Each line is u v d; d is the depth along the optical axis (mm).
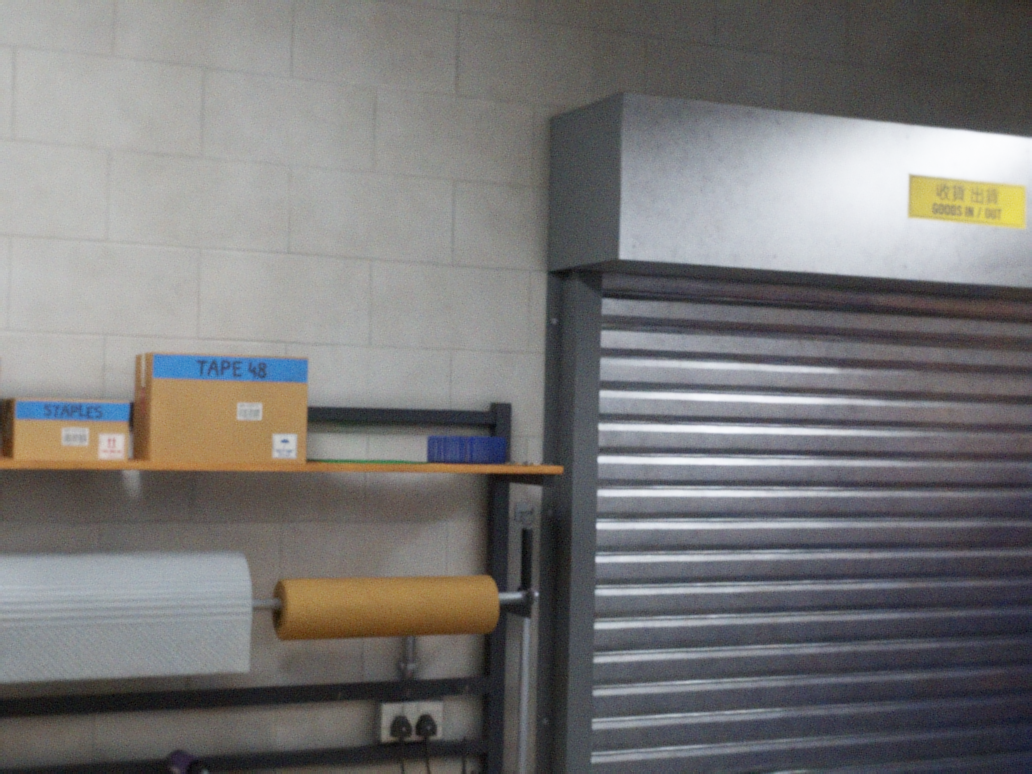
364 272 3710
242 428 3299
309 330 3656
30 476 3407
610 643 3919
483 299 3830
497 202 3847
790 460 4147
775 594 4111
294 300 3643
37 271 3416
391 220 3738
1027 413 4457
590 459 3843
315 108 3667
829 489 4193
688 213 3633
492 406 3812
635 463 3961
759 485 4109
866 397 4243
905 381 4302
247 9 3605
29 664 3109
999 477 4416
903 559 4273
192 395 3261
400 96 3750
